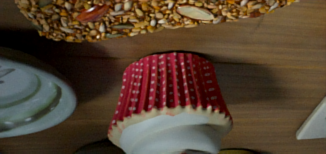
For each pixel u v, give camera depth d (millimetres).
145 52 277
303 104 377
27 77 263
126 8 199
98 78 293
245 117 380
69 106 267
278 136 430
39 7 195
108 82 299
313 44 300
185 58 278
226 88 332
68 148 377
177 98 255
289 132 426
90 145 373
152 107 250
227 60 300
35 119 284
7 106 282
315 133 416
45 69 234
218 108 265
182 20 215
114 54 274
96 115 335
